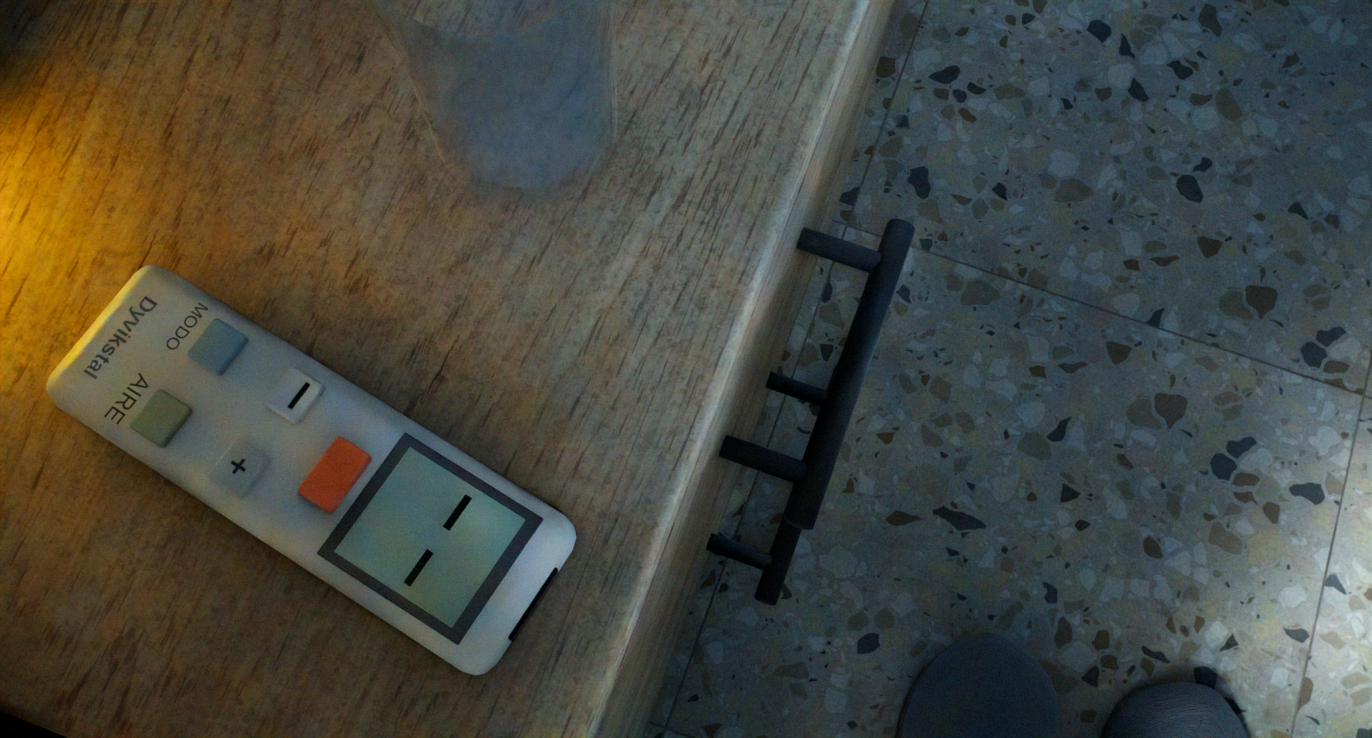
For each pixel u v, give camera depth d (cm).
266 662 38.0
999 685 86.4
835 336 99.1
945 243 101.7
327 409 38.5
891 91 105.8
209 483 37.8
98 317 39.6
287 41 44.5
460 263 42.0
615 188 42.9
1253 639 92.3
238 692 37.7
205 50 44.4
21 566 38.8
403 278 41.8
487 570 37.0
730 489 74.5
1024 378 98.2
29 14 44.7
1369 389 98.3
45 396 40.4
